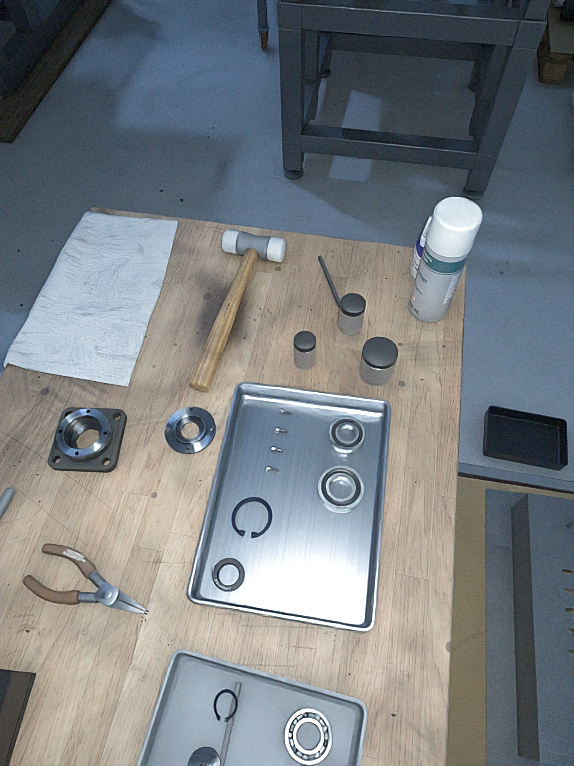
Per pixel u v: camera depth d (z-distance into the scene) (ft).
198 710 1.984
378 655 2.073
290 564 2.238
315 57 7.460
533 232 7.186
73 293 3.005
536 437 5.686
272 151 8.151
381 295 2.957
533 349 6.256
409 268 3.050
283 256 3.057
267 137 8.322
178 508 2.382
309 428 2.549
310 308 2.924
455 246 2.379
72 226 7.446
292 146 7.367
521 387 6.007
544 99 8.640
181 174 7.936
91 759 1.927
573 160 7.889
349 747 1.917
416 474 2.436
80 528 2.348
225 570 2.232
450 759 3.697
